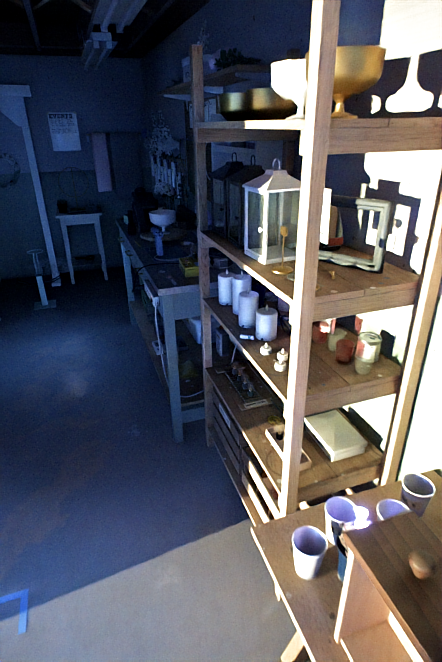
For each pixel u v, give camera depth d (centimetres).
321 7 75.4
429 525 108.8
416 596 60.9
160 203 462.3
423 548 67.7
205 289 186.1
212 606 151.7
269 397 180.9
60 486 203.3
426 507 113.8
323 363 135.5
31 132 431.2
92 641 142.0
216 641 141.5
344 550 91.7
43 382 286.1
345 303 110.1
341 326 159.8
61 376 292.7
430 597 60.8
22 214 459.8
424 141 97.7
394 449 137.5
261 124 105.3
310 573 95.0
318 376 128.6
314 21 78.0
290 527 108.8
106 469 212.9
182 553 170.6
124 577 161.9
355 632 85.0
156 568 165.0
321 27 76.6
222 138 159.9
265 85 191.1
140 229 267.5
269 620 147.2
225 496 196.4
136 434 236.7
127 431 239.1
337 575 97.1
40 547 174.0
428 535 69.8
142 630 144.9
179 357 269.8
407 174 119.7
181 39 297.5
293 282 116.1
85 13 317.5
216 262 212.1
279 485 136.9
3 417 252.3
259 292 173.3
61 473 210.9
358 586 77.6
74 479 207.2
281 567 99.1
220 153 230.9
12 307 405.8
